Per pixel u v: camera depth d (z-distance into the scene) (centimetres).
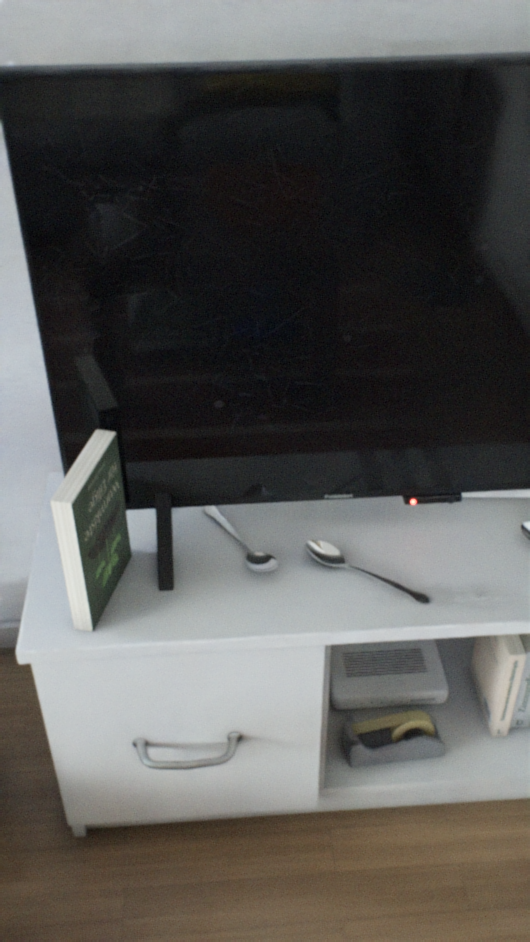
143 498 123.9
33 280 104.0
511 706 143.3
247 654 118.1
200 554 126.6
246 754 130.7
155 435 117.9
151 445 118.8
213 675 120.1
